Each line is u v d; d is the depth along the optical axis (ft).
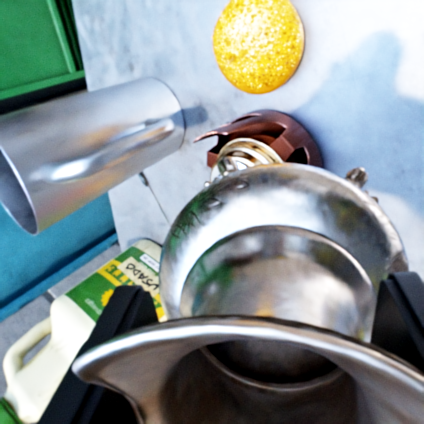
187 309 0.300
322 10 0.679
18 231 5.834
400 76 0.650
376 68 0.672
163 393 0.207
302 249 0.263
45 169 0.697
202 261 0.291
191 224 0.320
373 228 0.286
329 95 0.765
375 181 0.797
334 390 0.265
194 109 1.049
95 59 1.232
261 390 0.332
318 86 0.771
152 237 1.618
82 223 7.065
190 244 0.317
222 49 0.750
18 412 1.077
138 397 0.187
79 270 2.275
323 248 0.264
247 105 0.921
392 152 0.737
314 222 0.282
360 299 0.262
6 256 5.800
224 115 0.988
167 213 1.432
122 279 1.406
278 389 0.337
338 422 0.229
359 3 0.630
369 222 0.286
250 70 0.737
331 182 0.297
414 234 0.796
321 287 0.240
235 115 0.964
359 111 0.740
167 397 0.215
